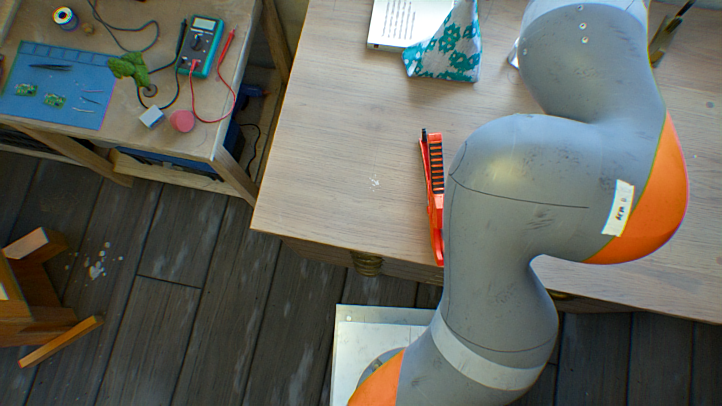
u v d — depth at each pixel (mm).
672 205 445
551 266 1031
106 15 1263
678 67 1134
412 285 1865
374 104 1131
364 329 1075
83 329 1796
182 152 1167
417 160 1095
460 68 1095
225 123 1313
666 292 1012
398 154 1100
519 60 565
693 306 1004
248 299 1868
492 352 514
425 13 1155
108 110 1198
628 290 1015
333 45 1170
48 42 1248
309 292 1869
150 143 1174
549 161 432
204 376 1804
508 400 549
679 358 1779
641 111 474
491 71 1144
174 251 1920
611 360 1783
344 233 1059
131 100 1203
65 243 1918
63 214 1967
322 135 1115
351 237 1056
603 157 434
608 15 499
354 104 1132
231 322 1849
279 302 1862
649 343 1795
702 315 1000
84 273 1907
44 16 1267
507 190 444
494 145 450
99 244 1934
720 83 1122
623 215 431
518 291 496
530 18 555
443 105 1126
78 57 1233
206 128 1180
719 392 1748
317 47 1170
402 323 1820
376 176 1088
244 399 1782
